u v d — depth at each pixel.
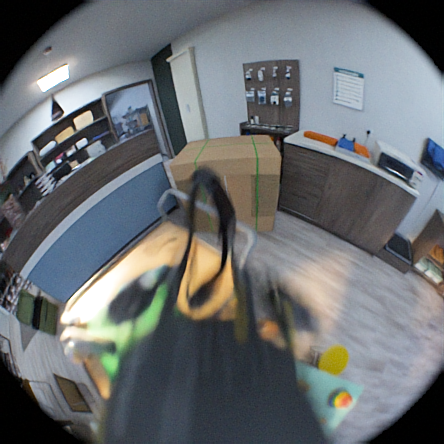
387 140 0.757
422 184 0.607
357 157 0.820
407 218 0.919
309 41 0.566
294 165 1.276
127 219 1.527
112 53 0.838
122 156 1.172
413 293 0.652
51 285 0.854
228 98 1.684
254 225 1.562
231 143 1.324
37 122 0.742
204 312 0.073
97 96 1.480
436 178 0.408
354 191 0.985
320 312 0.067
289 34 0.602
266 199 1.317
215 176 0.137
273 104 1.380
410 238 0.948
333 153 0.930
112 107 4.372
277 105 1.360
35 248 0.654
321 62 0.697
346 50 0.416
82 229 1.114
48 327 0.661
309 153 1.098
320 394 0.288
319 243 1.408
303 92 1.078
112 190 1.240
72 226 1.010
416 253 0.780
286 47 0.759
